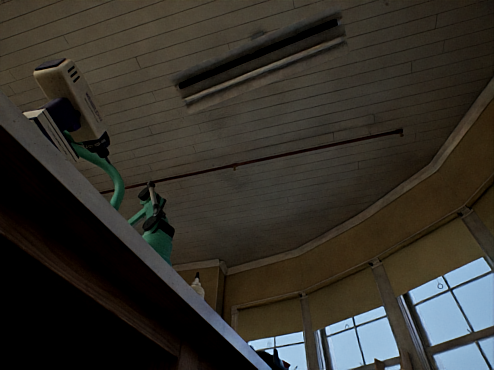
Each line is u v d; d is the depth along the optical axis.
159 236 0.811
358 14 2.374
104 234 0.503
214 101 2.317
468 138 2.907
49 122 0.501
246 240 4.266
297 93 2.825
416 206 3.273
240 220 3.998
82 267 0.534
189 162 3.396
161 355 0.705
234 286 4.503
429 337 2.818
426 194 3.236
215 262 4.574
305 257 4.218
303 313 3.695
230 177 3.522
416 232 3.137
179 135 3.168
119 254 0.539
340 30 1.985
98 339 0.794
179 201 3.804
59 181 0.428
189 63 2.673
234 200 3.760
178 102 2.922
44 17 2.458
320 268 3.919
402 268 3.043
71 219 0.481
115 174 0.818
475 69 2.623
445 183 3.110
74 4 2.390
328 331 3.628
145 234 0.847
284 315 3.773
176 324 0.718
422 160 3.275
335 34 2.003
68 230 0.500
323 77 2.716
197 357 0.785
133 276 0.585
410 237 3.139
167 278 0.604
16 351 0.764
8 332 0.783
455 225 2.796
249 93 2.840
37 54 2.657
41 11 2.430
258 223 4.025
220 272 4.552
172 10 2.398
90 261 0.557
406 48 2.528
